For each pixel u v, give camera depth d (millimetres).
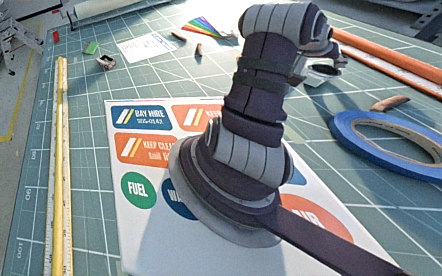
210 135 230
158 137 450
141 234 334
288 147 346
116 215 369
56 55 952
